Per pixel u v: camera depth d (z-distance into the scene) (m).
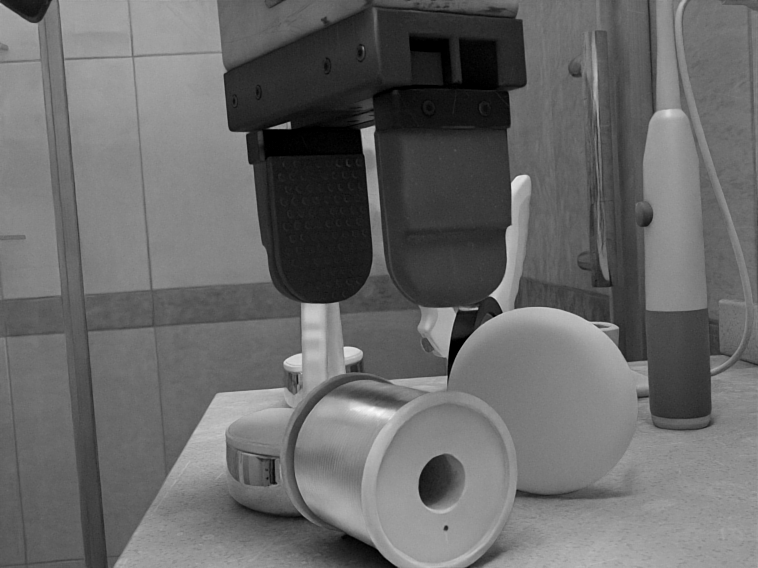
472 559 0.284
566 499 0.348
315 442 0.297
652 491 0.351
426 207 0.253
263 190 0.314
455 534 0.282
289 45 0.277
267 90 0.291
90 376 0.770
